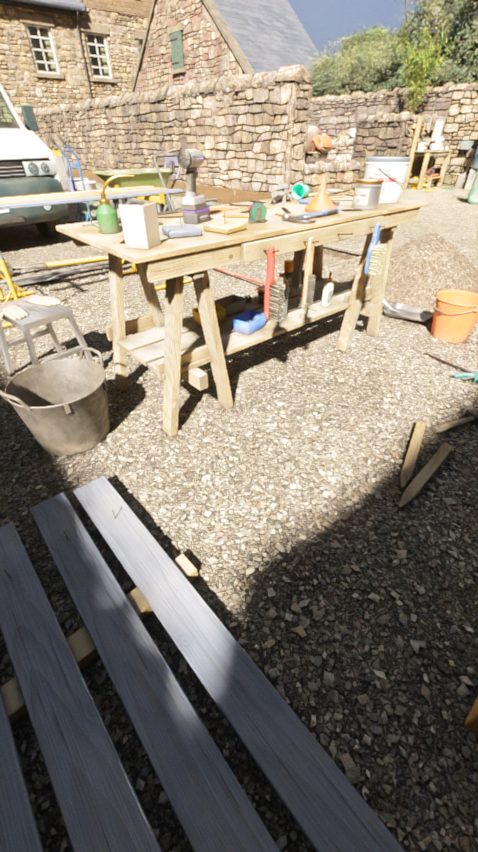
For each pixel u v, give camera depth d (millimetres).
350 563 1187
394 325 2679
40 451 1621
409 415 1815
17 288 3399
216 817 699
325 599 1096
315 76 12024
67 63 16365
